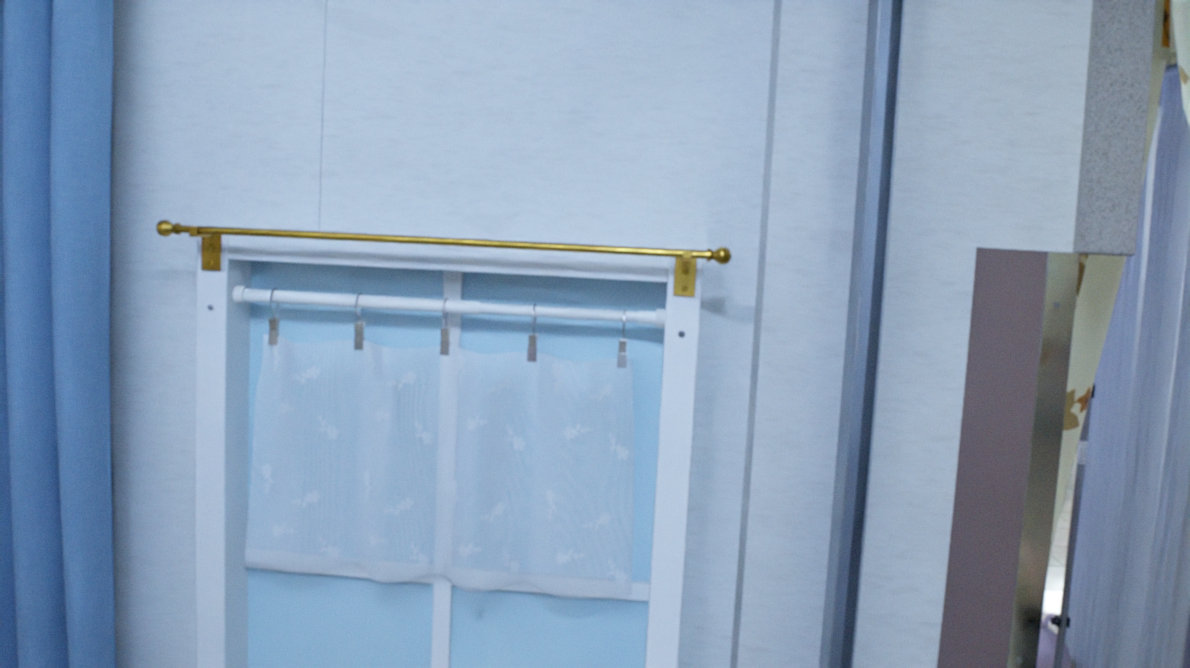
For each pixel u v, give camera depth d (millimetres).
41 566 1173
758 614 1129
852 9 1057
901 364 1088
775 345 1098
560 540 1237
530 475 1205
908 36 1055
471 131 1204
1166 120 3764
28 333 1141
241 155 1232
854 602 1069
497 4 1187
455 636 1261
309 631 1278
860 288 1026
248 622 1284
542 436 1188
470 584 1178
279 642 1283
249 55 1219
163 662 1307
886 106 1052
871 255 1077
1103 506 4123
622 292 1201
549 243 1091
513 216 1210
